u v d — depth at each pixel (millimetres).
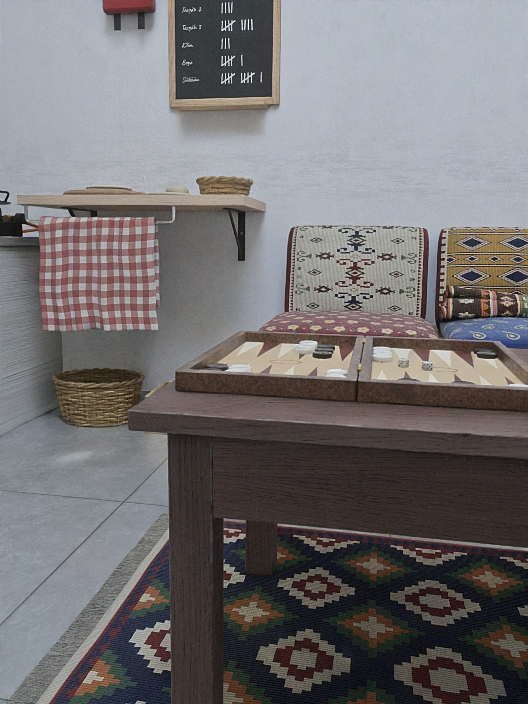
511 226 1830
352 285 1799
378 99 1840
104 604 992
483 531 590
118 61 1966
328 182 1908
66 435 1849
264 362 819
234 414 595
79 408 1917
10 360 1865
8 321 1846
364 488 605
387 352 873
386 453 595
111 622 939
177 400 644
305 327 1422
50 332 2086
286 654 872
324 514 617
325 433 572
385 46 1812
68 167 2057
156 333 2098
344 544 1194
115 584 1046
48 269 1789
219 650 700
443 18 1770
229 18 1867
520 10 1731
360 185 1891
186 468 637
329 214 1923
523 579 1078
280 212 1951
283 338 976
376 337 949
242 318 2033
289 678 824
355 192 1898
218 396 663
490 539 590
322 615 965
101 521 1285
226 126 1937
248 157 1940
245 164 1946
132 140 2001
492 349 918
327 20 1829
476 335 1355
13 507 1346
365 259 1796
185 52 1909
